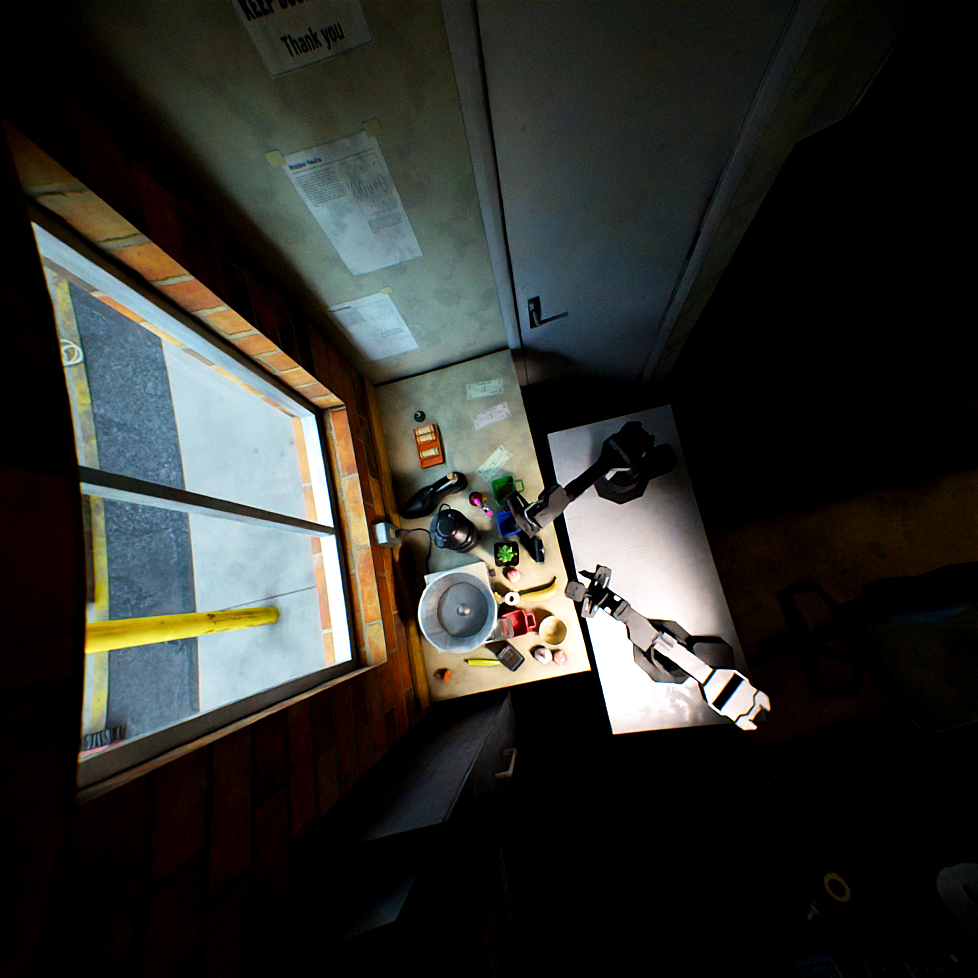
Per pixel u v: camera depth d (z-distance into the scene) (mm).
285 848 757
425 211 1068
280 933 731
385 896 751
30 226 641
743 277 2463
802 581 2170
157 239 835
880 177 2191
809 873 1381
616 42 901
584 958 1618
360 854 793
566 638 1420
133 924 550
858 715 2060
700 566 1400
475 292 1340
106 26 770
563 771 2185
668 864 1966
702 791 1732
